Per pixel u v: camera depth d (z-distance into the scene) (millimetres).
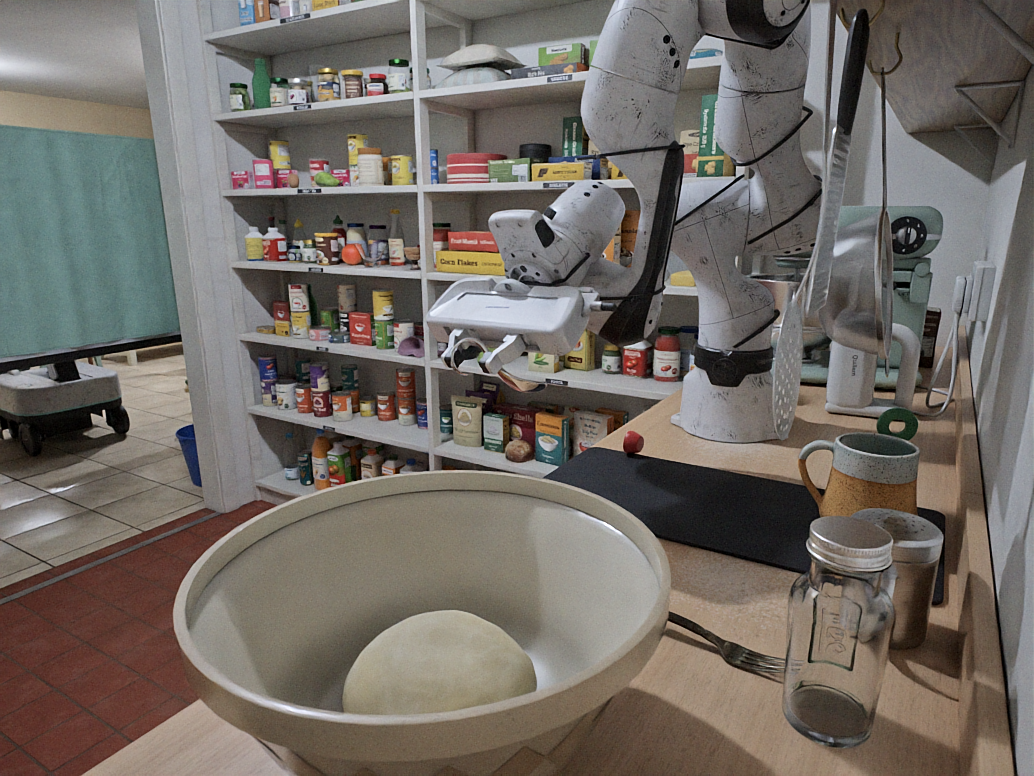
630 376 2090
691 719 473
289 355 3090
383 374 2876
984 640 462
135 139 2940
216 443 2839
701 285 1029
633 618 422
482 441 2493
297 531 500
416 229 2611
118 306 2980
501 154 2184
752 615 595
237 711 305
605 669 320
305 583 494
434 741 289
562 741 342
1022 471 495
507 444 2382
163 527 2793
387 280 2745
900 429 1108
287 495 2951
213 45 2583
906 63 920
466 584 548
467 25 2267
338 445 2815
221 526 2802
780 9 720
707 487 861
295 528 502
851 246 784
